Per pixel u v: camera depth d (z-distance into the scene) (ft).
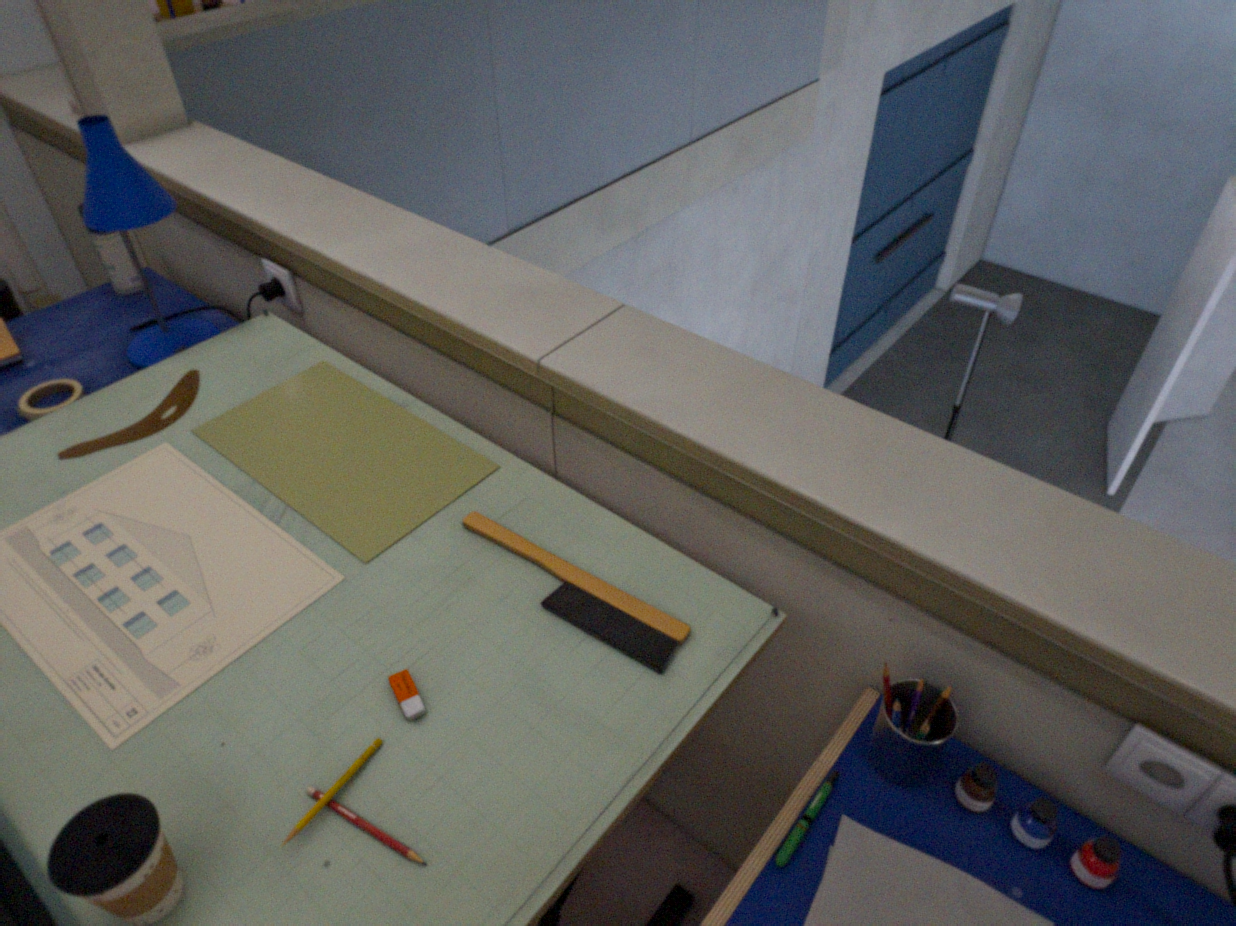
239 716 2.940
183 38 7.565
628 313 4.008
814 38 16.343
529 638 3.186
